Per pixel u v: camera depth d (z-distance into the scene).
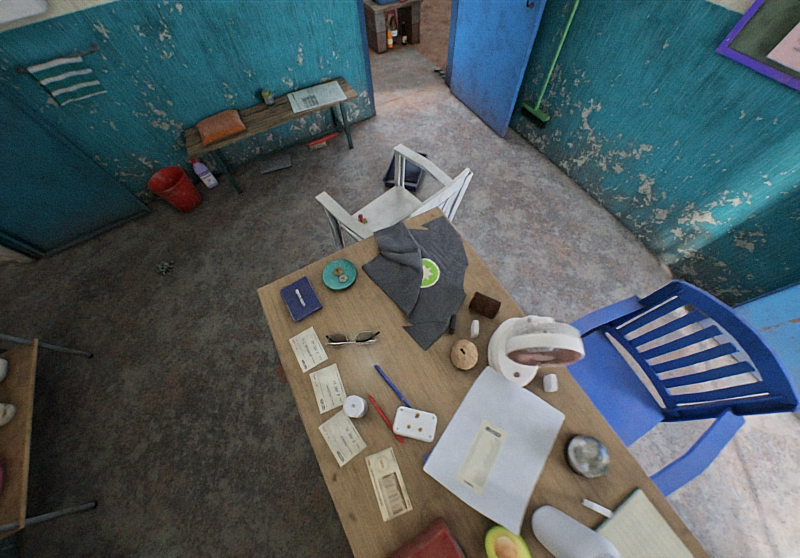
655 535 0.506
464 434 0.610
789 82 1.020
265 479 1.319
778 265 1.303
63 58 1.341
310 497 1.283
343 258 0.828
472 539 0.523
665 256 1.792
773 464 1.272
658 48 1.341
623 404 1.051
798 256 1.225
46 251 1.956
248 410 1.467
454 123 2.543
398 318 0.740
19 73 1.304
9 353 1.311
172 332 1.679
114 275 1.886
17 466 1.079
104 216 1.999
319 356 0.697
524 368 0.626
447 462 0.583
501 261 1.851
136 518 1.245
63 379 1.555
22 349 1.320
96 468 1.342
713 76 1.215
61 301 1.801
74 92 1.452
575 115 1.907
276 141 2.357
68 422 1.445
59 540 1.204
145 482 1.314
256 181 2.265
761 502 1.206
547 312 1.680
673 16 1.236
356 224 1.185
